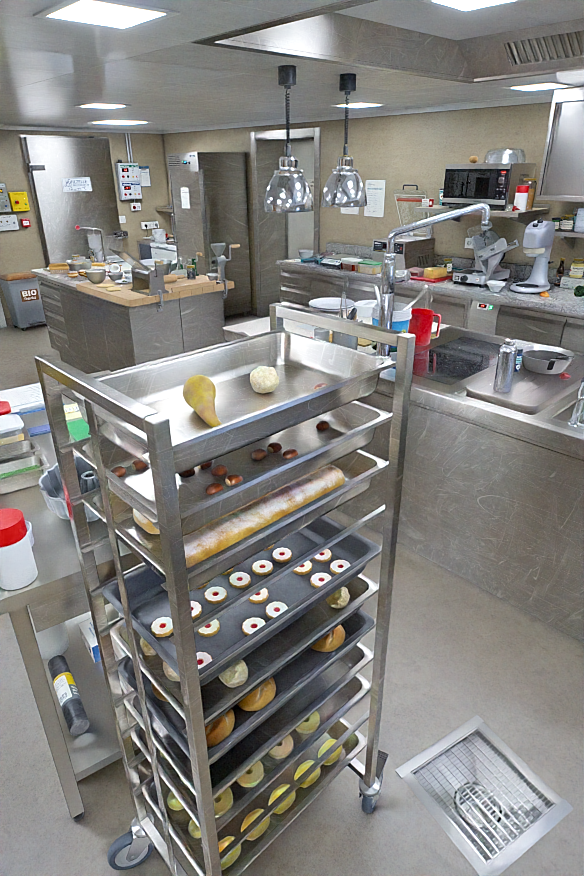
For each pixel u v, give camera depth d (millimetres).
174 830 1345
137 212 7535
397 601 2488
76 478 1038
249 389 1111
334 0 1593
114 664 1248
